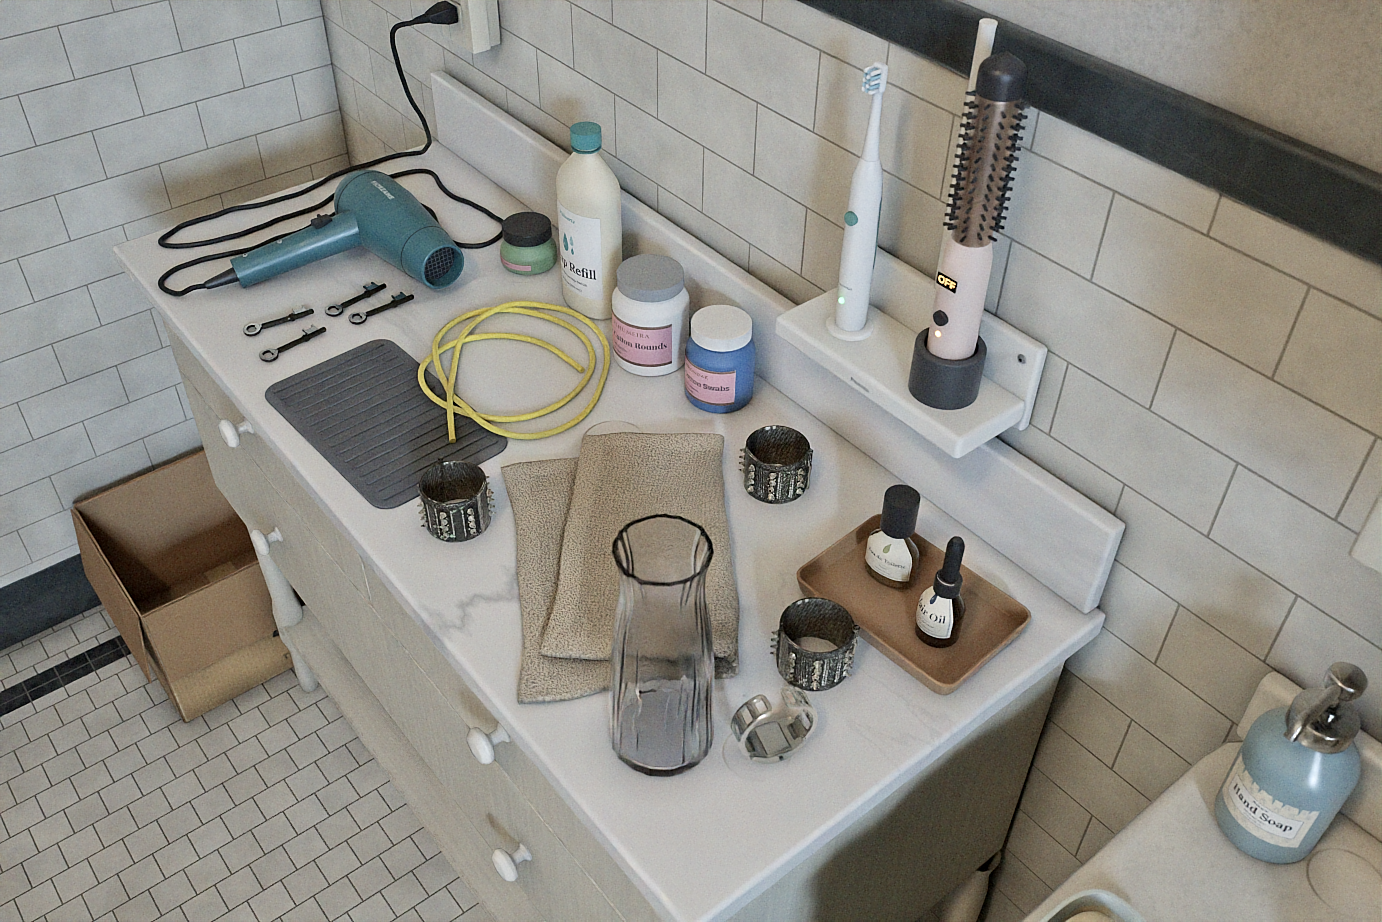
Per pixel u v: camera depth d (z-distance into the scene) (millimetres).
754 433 1149
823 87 1068
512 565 1081
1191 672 1008
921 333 1001
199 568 2212
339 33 1844
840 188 1104
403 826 1849
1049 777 1218
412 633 1188
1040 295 970
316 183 1570
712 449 1177
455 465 1116
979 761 1103
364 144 1946
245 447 1451
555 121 1450
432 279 1383
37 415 1908
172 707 2006
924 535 1116
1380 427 789
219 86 1818
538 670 984
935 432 988
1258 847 872
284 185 1971
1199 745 1035
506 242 1423
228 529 2208
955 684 967
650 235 1341
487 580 1067
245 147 1895
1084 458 1005
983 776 1134
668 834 884
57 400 1916
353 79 1874
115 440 2018
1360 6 703
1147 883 871
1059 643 1023
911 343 1066
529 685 975
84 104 1710
